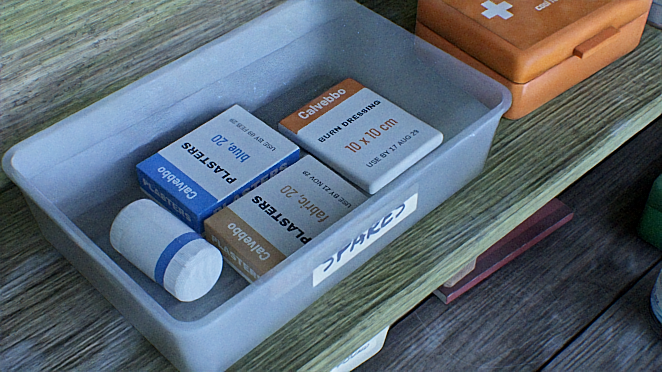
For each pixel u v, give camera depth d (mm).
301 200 631
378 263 629
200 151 666
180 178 646
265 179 659
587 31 725
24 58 638
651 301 944
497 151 712
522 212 677
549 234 1060
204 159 660
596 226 1069
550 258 1033
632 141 1177
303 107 725
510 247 1026
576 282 1008
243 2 757
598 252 1040
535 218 1058
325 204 628
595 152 717
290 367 568
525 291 999
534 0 746
